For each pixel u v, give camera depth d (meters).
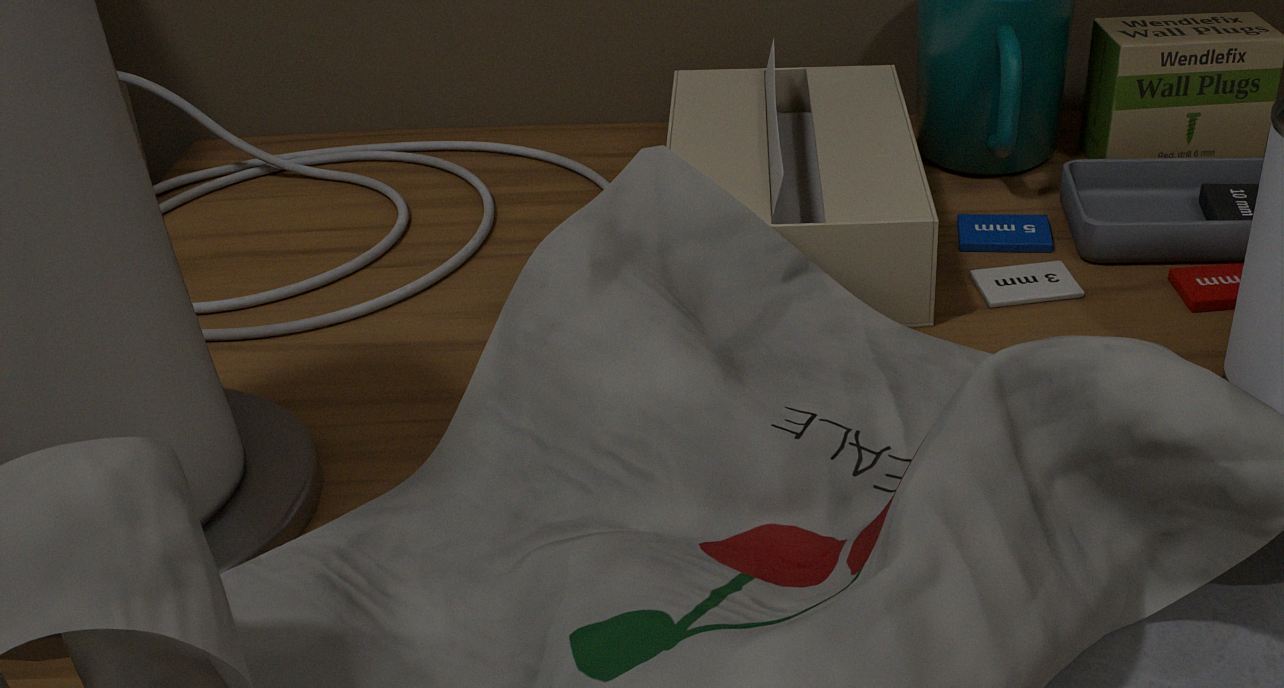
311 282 0.560
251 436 0.454
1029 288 0.559
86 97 0.333
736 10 0.686
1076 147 0.691
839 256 0.514
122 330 0.362
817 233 0.507
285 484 0.432
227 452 0.420
